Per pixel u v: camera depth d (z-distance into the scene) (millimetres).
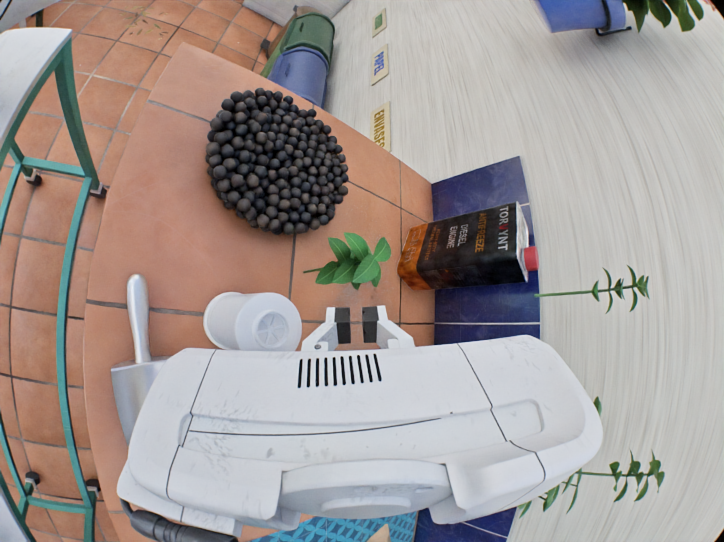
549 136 355
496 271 311
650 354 211
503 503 60
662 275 212
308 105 320
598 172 292
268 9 1129
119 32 603
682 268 187
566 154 332
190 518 56
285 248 281
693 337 161
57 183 541
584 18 200
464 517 66
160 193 192
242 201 205
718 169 120
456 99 512
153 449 66
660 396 184
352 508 63
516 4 379
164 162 194
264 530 209
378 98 731
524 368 98
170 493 55
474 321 422
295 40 828
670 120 180
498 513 301
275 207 249
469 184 463
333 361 109
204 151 222
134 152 173
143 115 176
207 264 221
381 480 55
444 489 63
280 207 241
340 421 84
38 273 494
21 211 435
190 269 209
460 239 353
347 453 75
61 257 563
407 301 428
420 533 390
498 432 77
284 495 62
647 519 114
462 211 469
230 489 59
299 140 267
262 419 84
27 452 310
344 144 361
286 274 279
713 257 143
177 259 201
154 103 182
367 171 391
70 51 163
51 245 535
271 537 211
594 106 287
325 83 973
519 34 385
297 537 232
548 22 247
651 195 226
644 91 207
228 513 55
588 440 57
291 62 794
